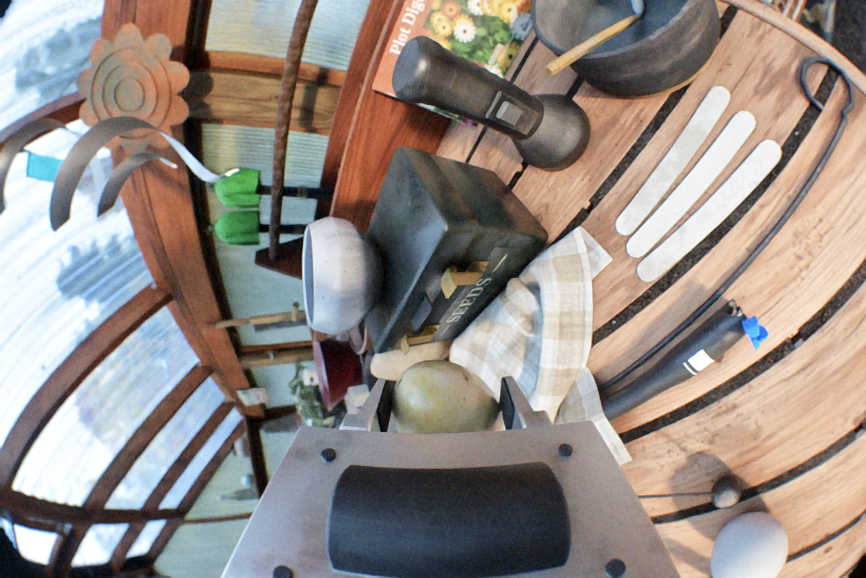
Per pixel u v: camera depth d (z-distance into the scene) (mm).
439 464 90
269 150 538
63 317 298
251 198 451
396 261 255
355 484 65
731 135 117
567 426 103
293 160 586
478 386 158
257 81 369
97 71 149
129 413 604
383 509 58
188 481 1172
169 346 773
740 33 86
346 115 479
